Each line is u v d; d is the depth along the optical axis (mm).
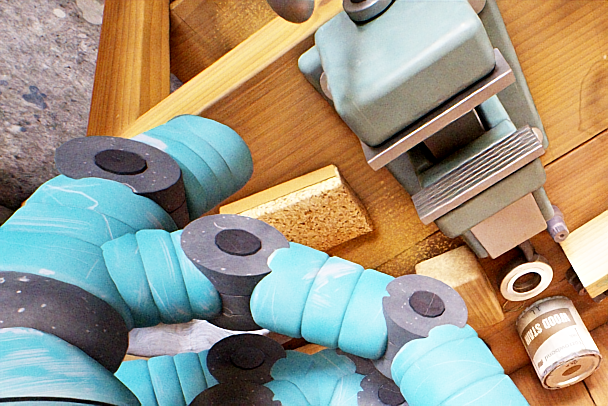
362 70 224
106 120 519
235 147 92
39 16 833
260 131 334
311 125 345
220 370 96
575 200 533
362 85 220
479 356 83
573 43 369
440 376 78
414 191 413
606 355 843
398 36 224
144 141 80
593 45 377
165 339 389
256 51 308
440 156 317
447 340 82
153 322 71
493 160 293
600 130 457
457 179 297
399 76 219
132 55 564
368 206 428
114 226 67
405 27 224
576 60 383
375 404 108
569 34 362
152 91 543
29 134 974
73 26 861
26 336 52
